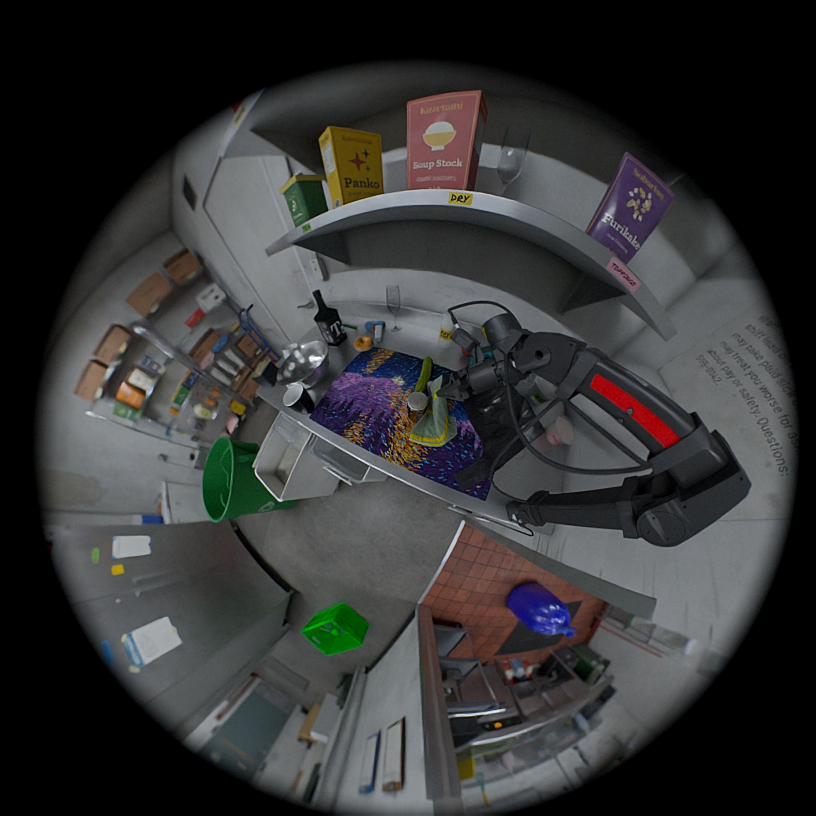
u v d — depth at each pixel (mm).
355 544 1055
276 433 659
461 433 427
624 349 158
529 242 123
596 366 71
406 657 389
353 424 428
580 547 206
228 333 726
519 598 736
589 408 341
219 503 484
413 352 529
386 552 1048
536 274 199
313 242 171
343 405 448
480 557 1034
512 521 349
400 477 386
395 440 415
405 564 1017
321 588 862
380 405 449
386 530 1112
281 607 532
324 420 431
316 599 804
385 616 810
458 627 717
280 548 950
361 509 1159
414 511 1170
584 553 183
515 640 587
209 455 477
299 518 1084
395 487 1229
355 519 1128
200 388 649
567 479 377
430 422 433
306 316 734
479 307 414
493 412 422
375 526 1118
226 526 739
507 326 159
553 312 272
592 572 130
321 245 199
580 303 156
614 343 183
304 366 488
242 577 465
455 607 856
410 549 1064
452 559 1035
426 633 537
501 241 159
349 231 202
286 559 918
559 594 763
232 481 445
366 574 966
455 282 356
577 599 660
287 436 752
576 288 154
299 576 874
